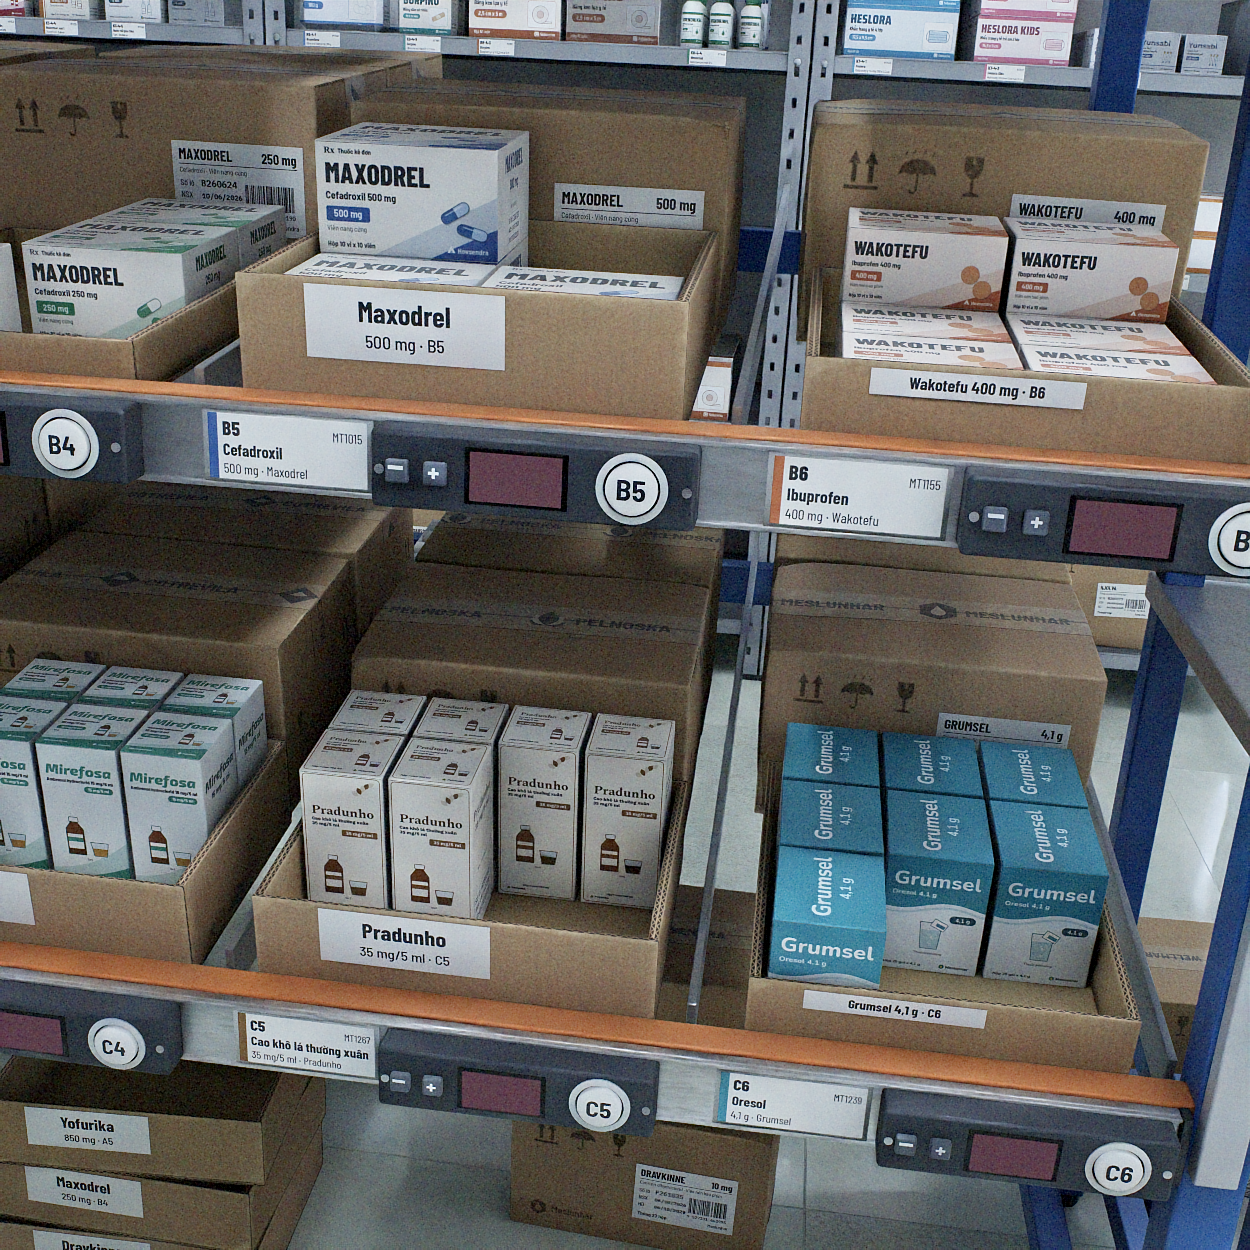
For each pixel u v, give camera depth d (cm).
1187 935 173.4
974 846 95.7
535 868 103.0
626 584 119.2
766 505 75.5
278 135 104.4
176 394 78.8
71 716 100.1
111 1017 89.4
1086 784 110.9
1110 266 87.5
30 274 90.3
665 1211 139.6
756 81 289.2
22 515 126.6
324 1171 149.7
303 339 79.1
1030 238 87.4
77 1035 90.2
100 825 99.1
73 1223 130.9
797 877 91.8
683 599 116.9
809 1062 87.9
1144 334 85.5
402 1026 89.4
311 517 130.3
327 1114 158.0
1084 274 87.8
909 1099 85.5
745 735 258.1
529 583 119.0
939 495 74.1
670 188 94.6
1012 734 109.6
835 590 119.8
